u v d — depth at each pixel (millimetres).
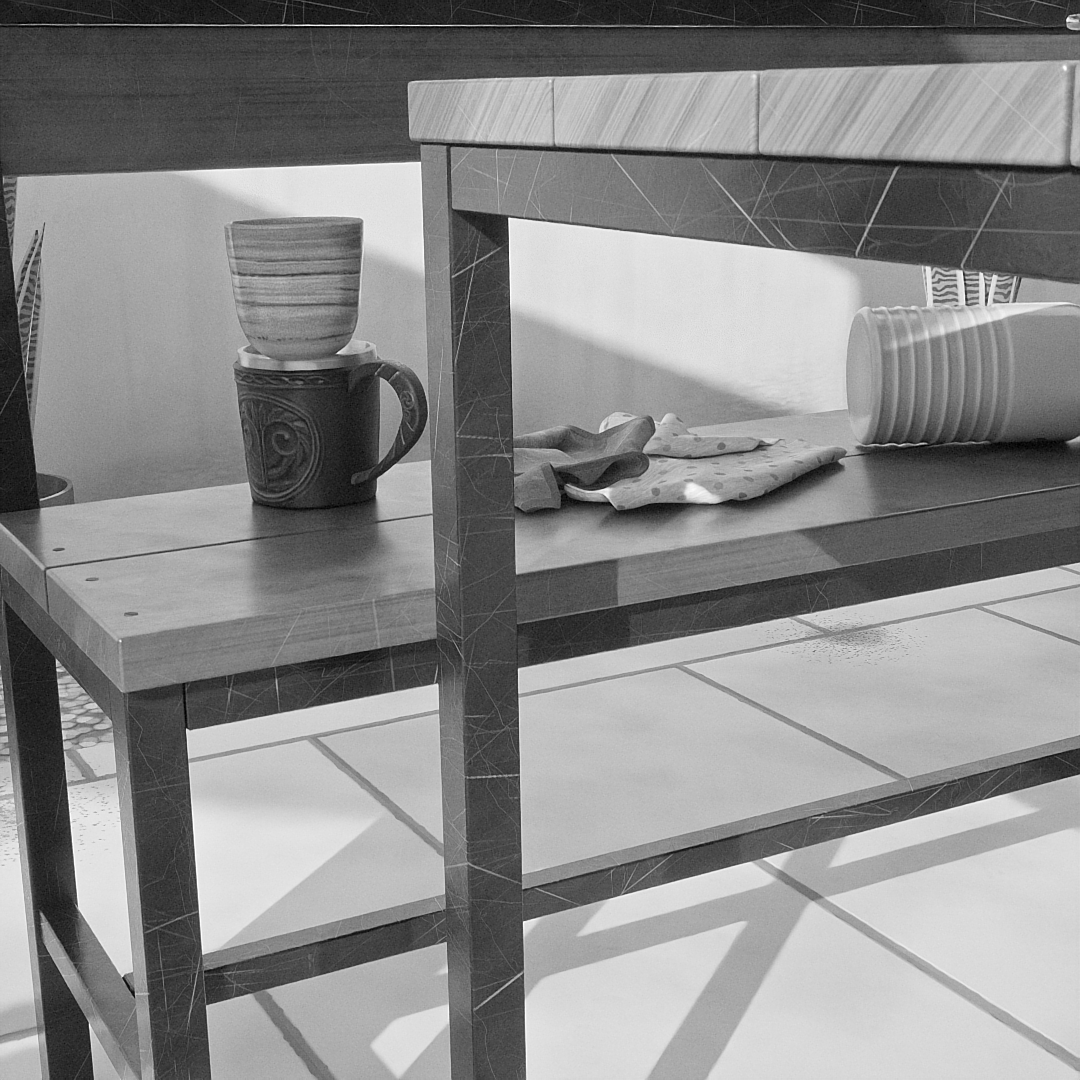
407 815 1777
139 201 2769
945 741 1952
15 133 1145
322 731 2016
